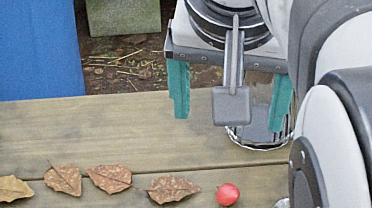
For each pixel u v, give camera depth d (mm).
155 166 845
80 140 881
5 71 1623
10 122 908
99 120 905
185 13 530
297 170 197
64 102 932
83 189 823
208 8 498
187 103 637
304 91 233
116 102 928
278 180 823
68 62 1806
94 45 2361
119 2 2314
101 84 2222
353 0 215
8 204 810
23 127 901
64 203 809
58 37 1729
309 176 182
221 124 469
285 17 249
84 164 851
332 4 219
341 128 171
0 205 809
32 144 878
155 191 814
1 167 852
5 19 1549
